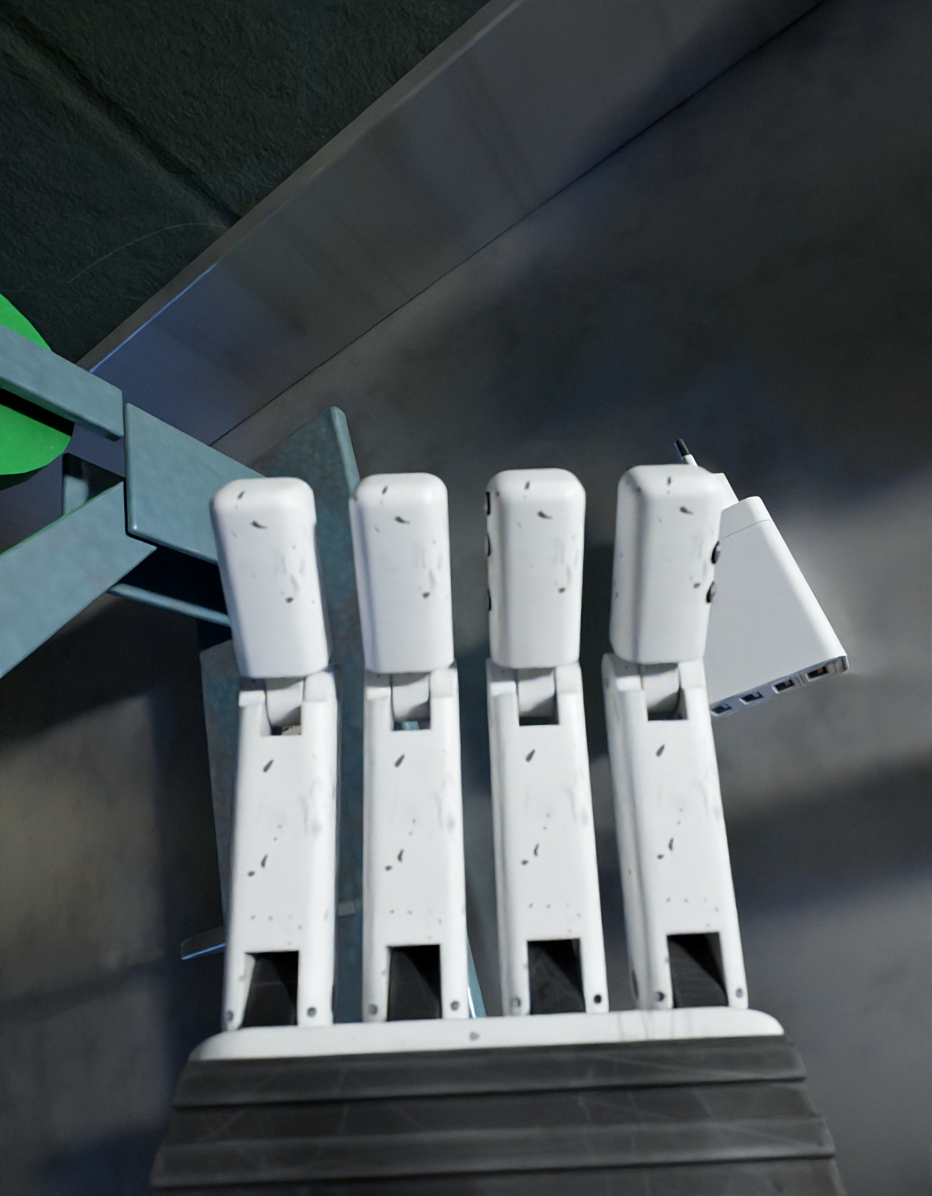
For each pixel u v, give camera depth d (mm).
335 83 274
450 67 263
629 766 104
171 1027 299
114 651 397
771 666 191
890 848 190
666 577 100
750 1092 77
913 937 182
